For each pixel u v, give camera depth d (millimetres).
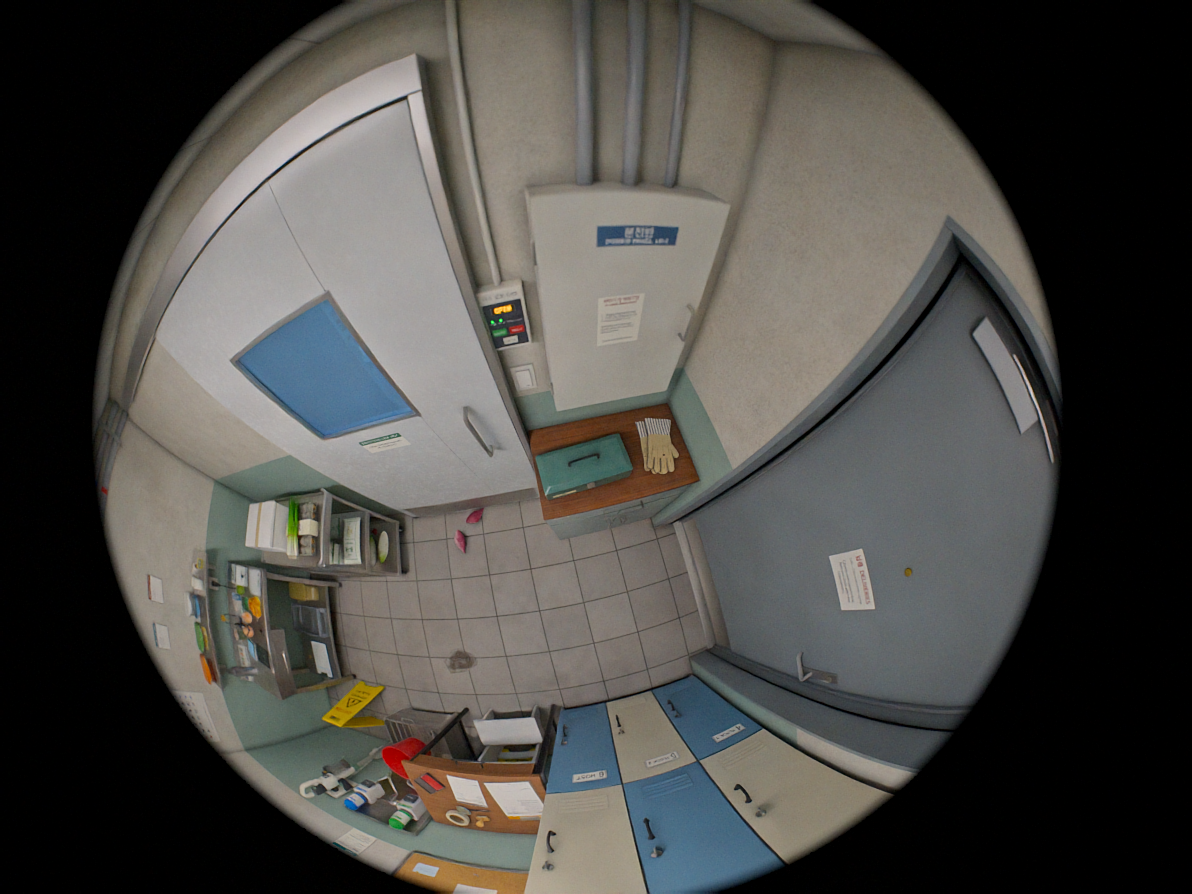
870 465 437
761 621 910
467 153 291
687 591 1581
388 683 1145
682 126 294
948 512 184
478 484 1483
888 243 171
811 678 505
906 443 321
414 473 1195
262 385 475
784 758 242
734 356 707
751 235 480
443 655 1342
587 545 1771
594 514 1152
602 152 349
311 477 1077
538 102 241
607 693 1242
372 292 436
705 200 372
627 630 1472
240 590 615
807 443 674
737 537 1134
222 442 572
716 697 852
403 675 1208
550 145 323
